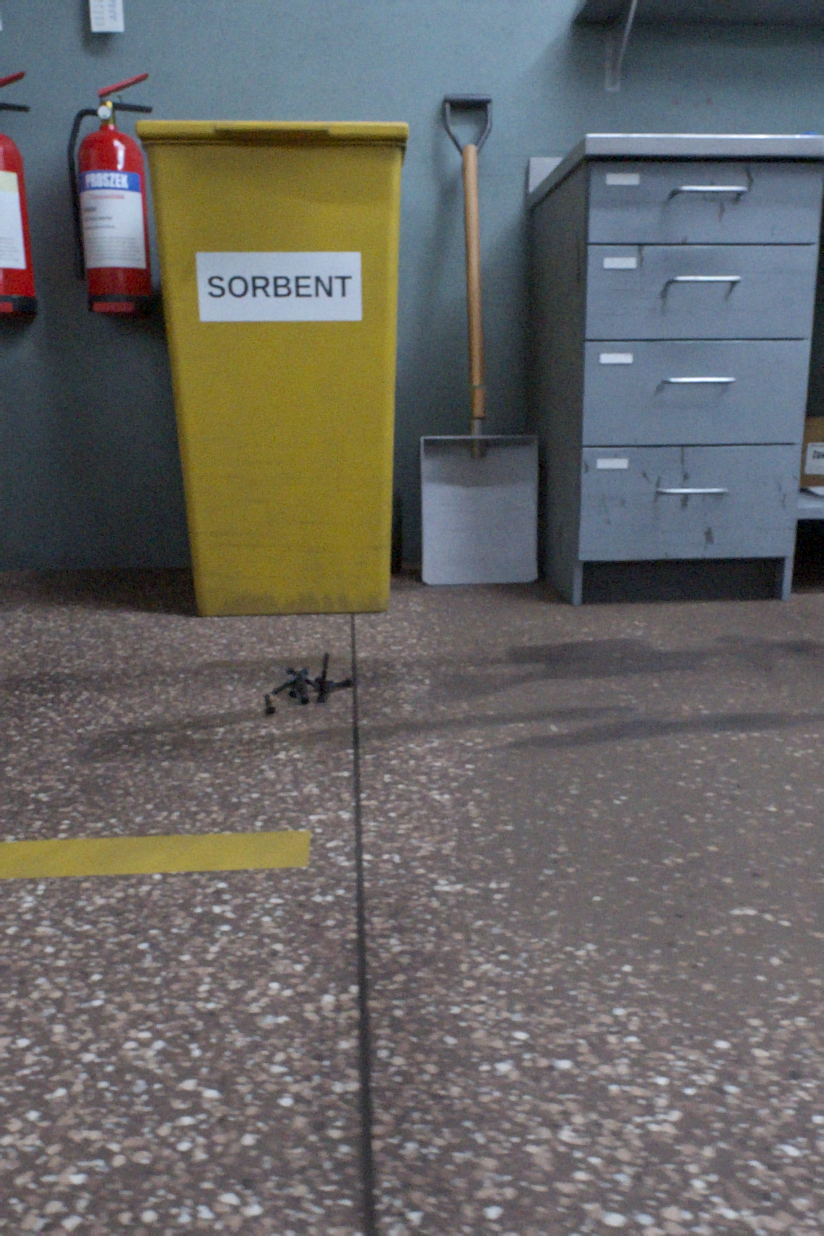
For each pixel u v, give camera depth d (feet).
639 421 6.445
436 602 6.909
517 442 7.576
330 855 3.217
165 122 5.652
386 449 6.315
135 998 2.476
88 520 8.210
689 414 6.456
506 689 4.938
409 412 8.183
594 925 2.789
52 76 7.432
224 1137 2.016
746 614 6.471
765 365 6.416
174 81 7.495
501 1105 2.098
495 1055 2.254
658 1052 2.259
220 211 5.863
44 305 7.801
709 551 6.680
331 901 2.932
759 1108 2.083
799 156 6.067
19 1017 2.406
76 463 8.097
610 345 6.320
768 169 6.137
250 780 3.833
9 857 3.224
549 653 5.586
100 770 3.947
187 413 6.164
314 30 7.480
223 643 5.867
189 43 7.443
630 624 6.234
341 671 5.274
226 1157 1.964
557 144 7.782
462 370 8.134
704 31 7.665
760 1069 2.200
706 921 2.804
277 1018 2.393
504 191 7.836
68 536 8.229
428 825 3.429
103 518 8.214
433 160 7.747
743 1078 2.173
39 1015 2.413
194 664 5.432
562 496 7.024
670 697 4.790
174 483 8.188
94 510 8.194
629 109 7.758
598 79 7.693
